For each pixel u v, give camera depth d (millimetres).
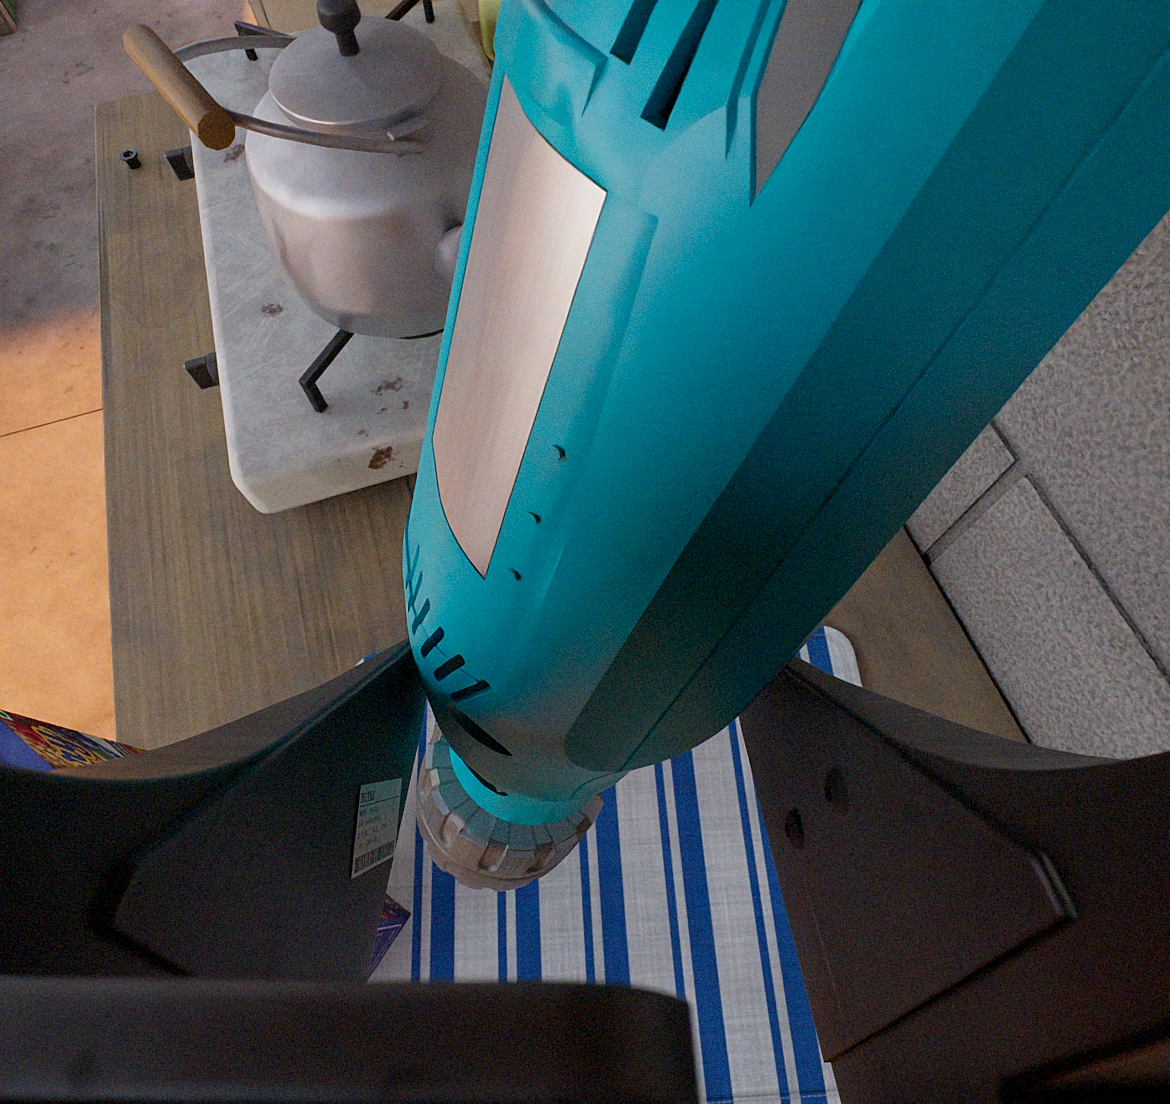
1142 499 319
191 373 516
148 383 576
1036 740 437
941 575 485
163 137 712
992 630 449
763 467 63
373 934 112
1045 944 54
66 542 1507
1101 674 372
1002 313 55
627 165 52
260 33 615
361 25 383
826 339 53
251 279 527
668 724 102
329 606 489
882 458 66
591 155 54
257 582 497
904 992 75
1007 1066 59
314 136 337
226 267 533
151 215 662
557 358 65
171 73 321
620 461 67
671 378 60
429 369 487
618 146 52
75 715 1345
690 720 102
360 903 106
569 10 54
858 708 90
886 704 91
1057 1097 60
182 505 525
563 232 59
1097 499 342
